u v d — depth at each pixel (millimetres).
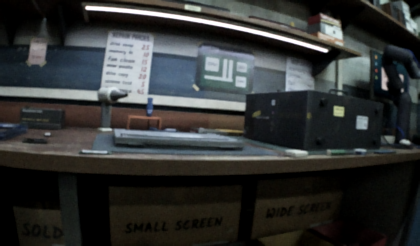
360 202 1385
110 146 609
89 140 689
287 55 1449
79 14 982
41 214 730
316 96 802
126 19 1082
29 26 966
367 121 908
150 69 1194
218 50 1302
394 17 1535
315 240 1184
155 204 1030
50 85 1031
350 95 1662
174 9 963
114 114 1125
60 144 565
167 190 1045
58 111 861
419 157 925
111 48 1120
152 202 1025
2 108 926
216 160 569
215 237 1132
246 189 1278
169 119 1214
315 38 1187
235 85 1344
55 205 789
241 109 1340
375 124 931
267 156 659
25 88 966
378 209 1250
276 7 1416
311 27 1368
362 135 901
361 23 1679
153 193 1025
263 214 1214
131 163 506
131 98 1148
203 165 560
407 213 1041
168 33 1212
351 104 867
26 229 703
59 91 1029
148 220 1022
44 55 1007
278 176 1276
